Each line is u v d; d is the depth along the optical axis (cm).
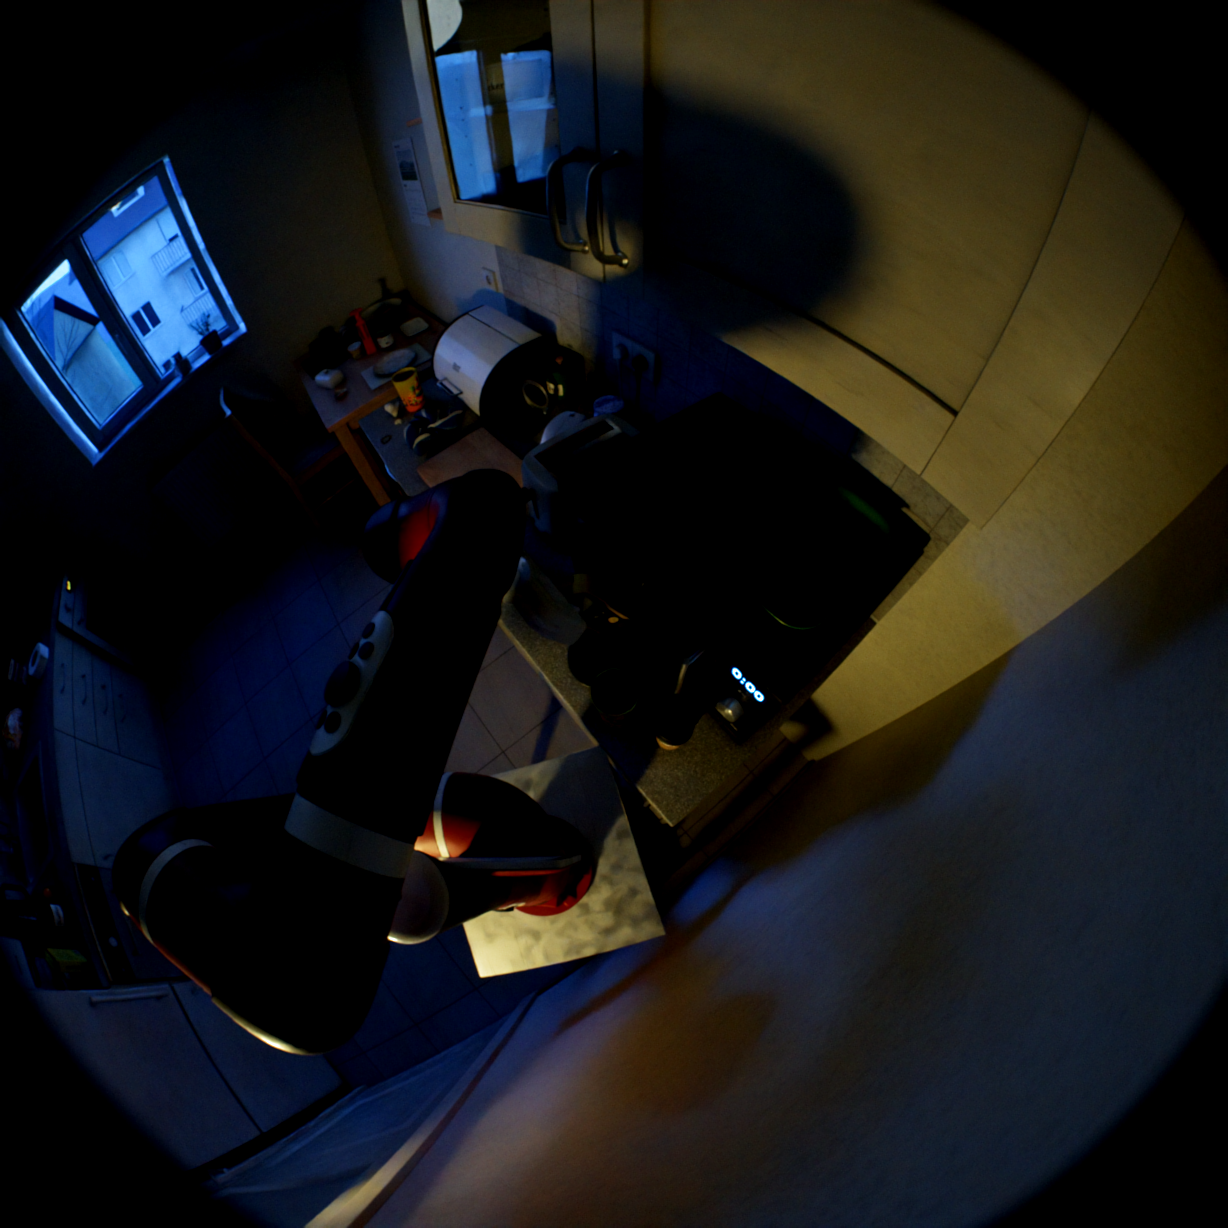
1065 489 43.6
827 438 75.8
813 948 44.0
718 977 55.8
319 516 227.9
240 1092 61.2
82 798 87.6
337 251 153.0
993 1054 12.8
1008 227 14.6
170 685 184.1
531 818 58.6
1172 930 8.1
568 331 116.5
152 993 59.9
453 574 31.5
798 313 32.9
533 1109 43.1
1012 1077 10.2
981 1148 7.3
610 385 119.8
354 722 25.1
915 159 15.6
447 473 111.7
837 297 29.2
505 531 36.3
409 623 28.8
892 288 25.0
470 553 33.2
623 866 85.5
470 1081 65.1
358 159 118.4
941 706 81.9
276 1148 49.1
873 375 31.2
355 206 139.2
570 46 20.7
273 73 49.6
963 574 68.6
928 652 86.8
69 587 120.8
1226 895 5.7
